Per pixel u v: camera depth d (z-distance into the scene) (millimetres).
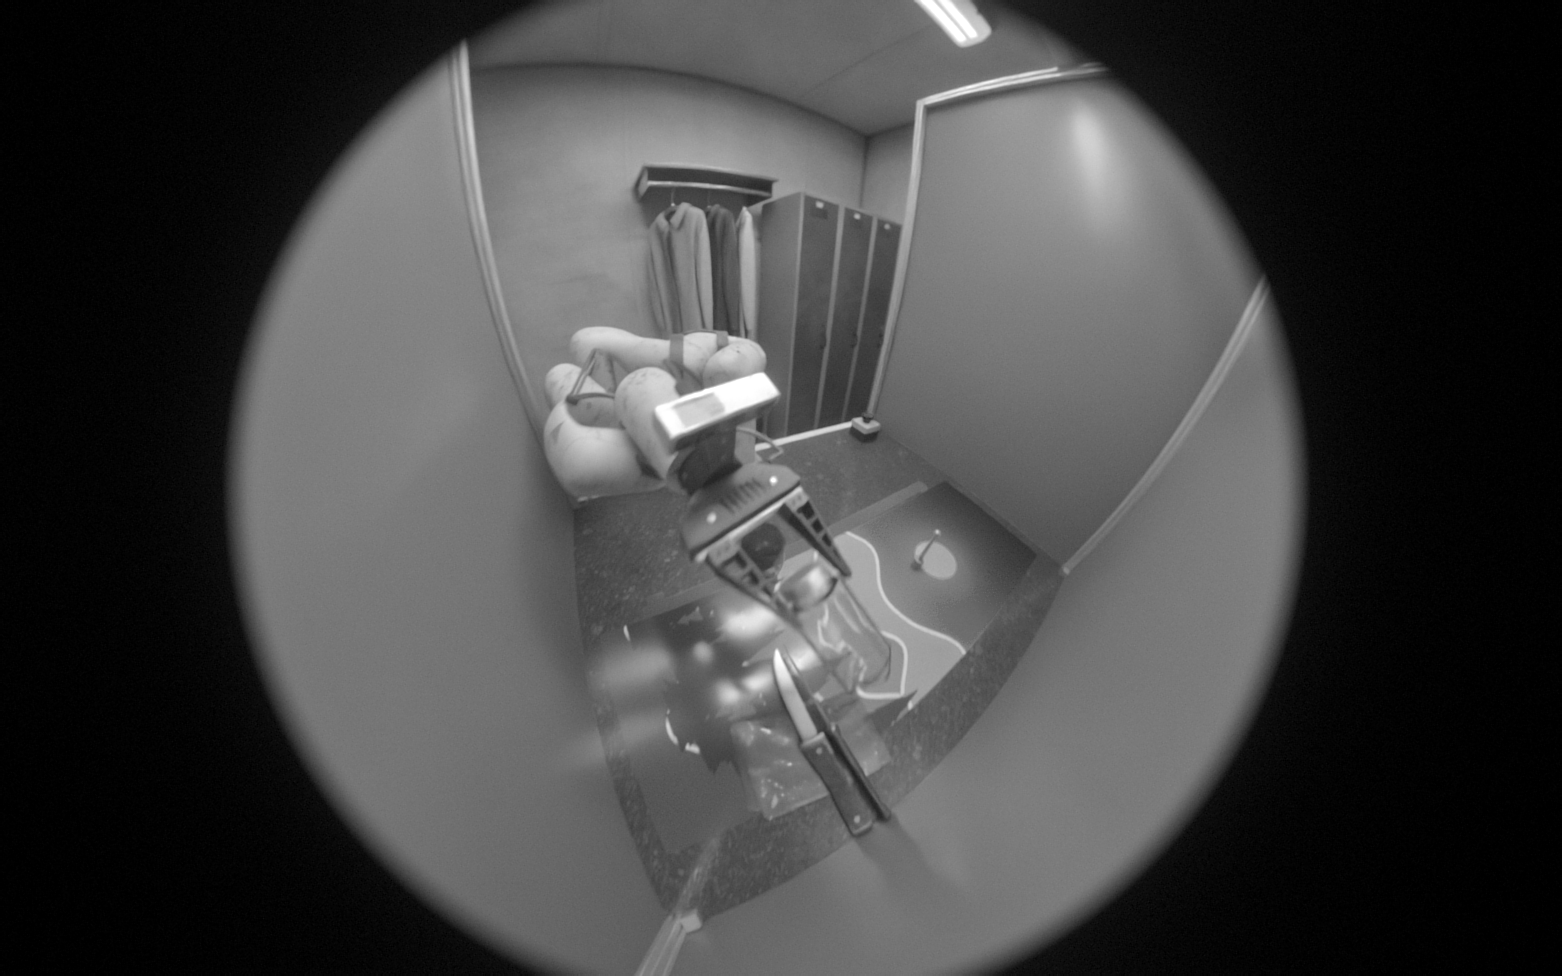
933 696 327
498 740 122
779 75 693
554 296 1172
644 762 256
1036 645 338
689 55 523
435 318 167
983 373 570
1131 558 228
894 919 64
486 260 253
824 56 535
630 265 1288
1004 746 183
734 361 456
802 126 1073
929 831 138
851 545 555
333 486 64
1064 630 286
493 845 60
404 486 124
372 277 79
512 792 102
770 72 672
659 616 425
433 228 135
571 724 230
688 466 225
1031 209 305
